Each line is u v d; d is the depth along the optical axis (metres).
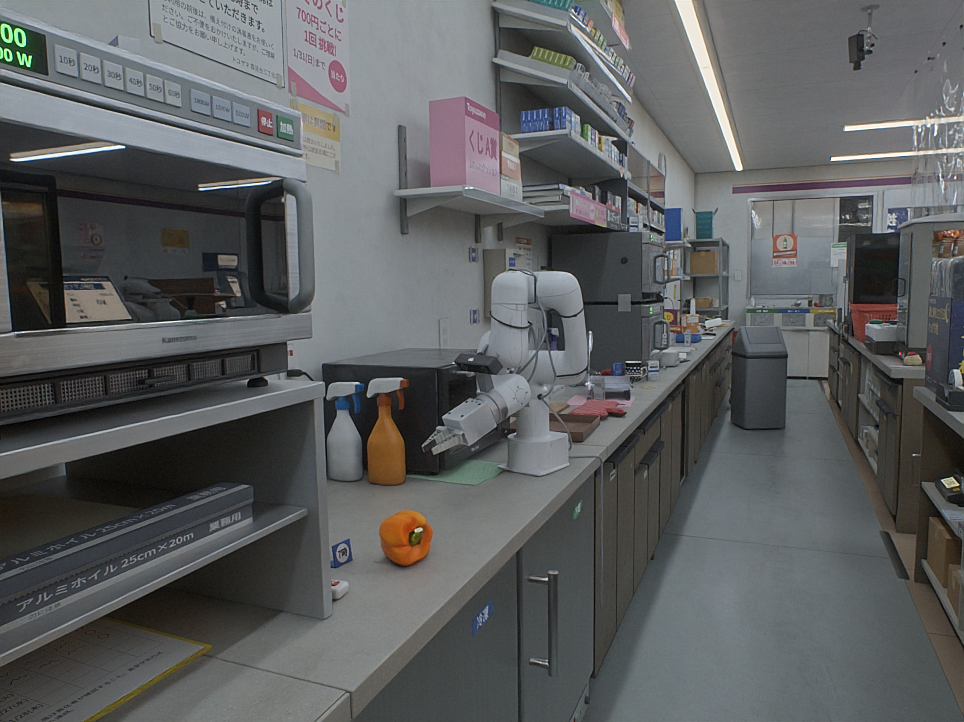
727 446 5.255
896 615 2.551
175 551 0.759
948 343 2.395
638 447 2.580
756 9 3.754
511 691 1.346
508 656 1.325
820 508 3.778
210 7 1.389
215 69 1.409
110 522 0.731
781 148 7.717
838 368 6.591
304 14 1.666
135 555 0.711
